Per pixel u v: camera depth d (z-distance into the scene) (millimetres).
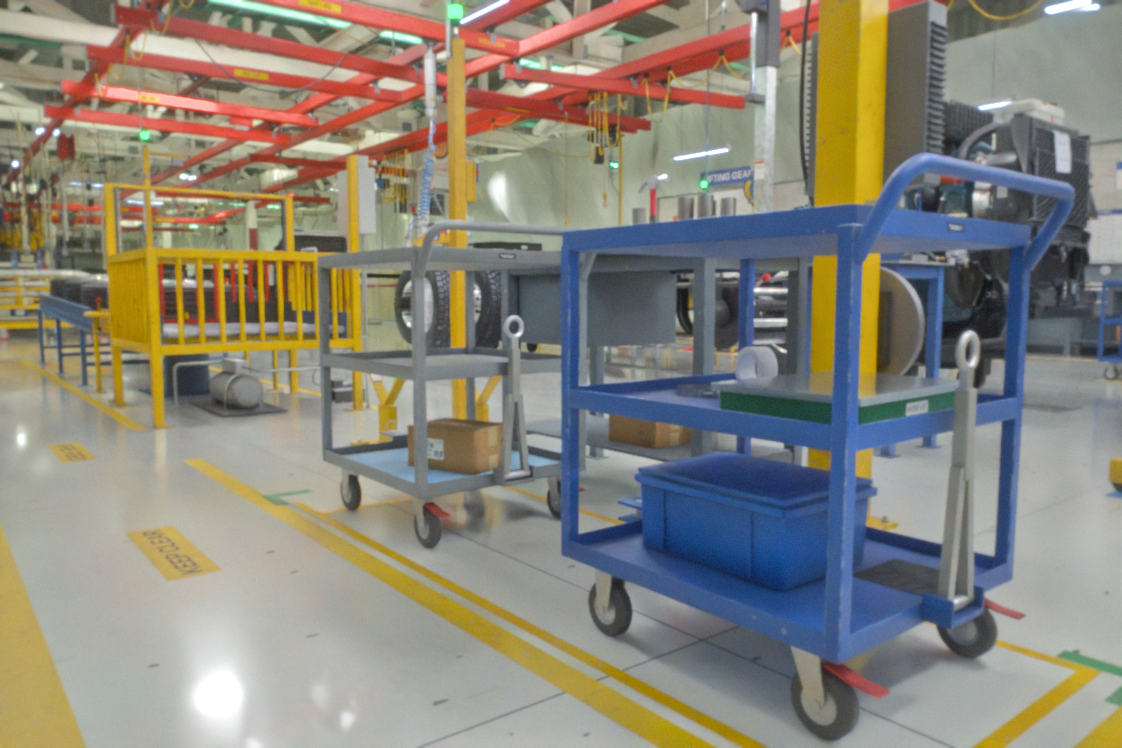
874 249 1692
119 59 9651
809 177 2789
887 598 1546
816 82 2743
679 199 2689
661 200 15940
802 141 2785
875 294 2601
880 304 2614
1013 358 1621
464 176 4440
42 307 8960
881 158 2564
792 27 9274
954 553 1419
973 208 5387
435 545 2427
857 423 1270
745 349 1985
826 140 2558
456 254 2365
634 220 3021
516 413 2506
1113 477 3109
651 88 11386
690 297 6484
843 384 1254
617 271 2920
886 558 1782
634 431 2992
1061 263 5616
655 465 1874
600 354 3741
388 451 3009
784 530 1563
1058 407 5471
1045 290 5134
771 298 4959
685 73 11224
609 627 1793
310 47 9606
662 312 3332
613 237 1641
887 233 1284
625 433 3027
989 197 5330
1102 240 10069
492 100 11813
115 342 5381
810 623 1429
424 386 2333
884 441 1324
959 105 5559
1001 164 5079
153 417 4631
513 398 2475
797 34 9753
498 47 9313
